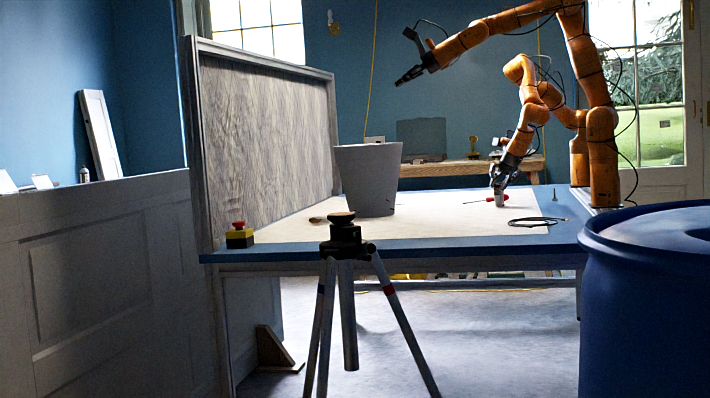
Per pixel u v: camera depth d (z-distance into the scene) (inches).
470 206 111.91
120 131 217.35
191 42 79.99
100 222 79.23
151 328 88.72
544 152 190.75
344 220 64.21
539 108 100.89
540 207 105.07
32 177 163.18
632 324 28.70
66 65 192.16
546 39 188.38
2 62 167.79
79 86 197.61
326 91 146.07
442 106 196.56
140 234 87.71
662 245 29.09
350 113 202.64
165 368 91.70
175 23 213.46
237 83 97.38
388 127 200.63
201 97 81.89
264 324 127.95
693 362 26.21
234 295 115.16
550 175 192.11
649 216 35.95
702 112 194.95
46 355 68.88
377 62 199.25
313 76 131.83
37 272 68.31
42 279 68.98
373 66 199.63
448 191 139.83
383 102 200.15
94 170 203.03
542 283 140.92
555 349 123.70
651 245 29.50
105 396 78.45
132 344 84.24
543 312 147.85
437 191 141.38
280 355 122.18
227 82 93.86
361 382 114.06
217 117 90.07
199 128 80.99
